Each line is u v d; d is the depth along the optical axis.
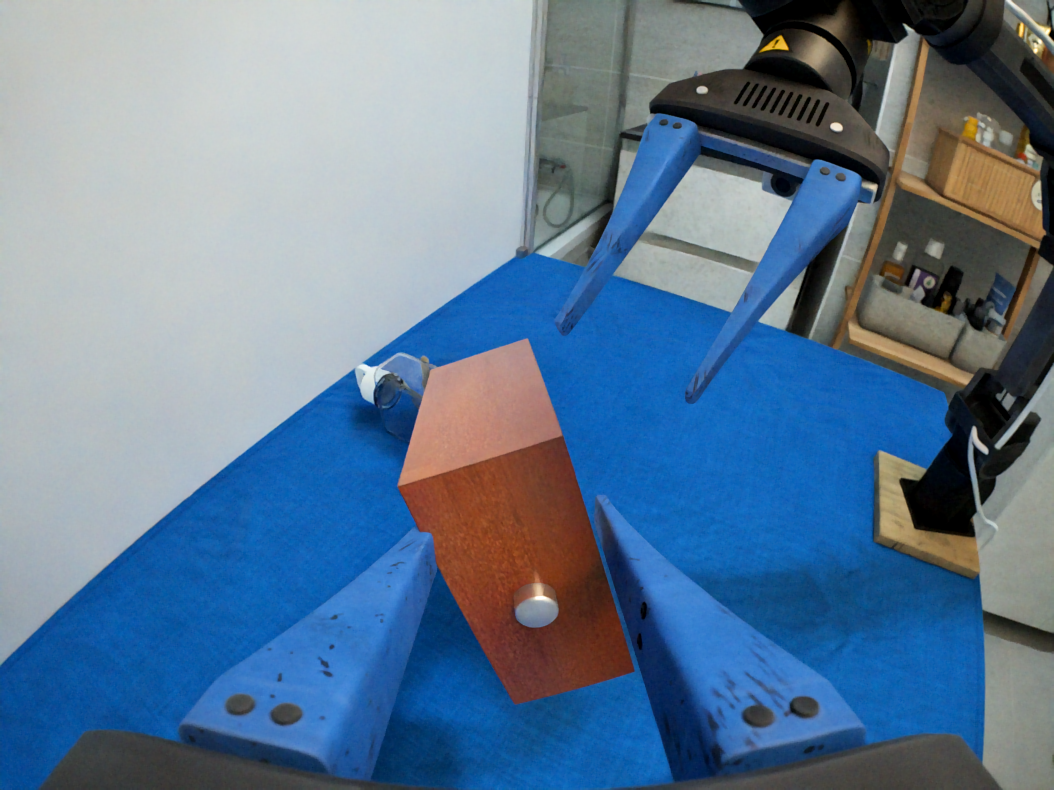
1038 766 0.645
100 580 0.385
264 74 0.394
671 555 0.468
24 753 0.228
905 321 0.914
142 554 0.419
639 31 1.509
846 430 0.619
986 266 0.920
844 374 0.725
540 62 0.765
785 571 0.449
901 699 0.327
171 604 0.383
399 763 0.306
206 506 0.478
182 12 0.293
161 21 0.282
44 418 0.313
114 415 0.379
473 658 0.381
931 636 0.372
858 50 0.198
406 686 0.357
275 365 0.550
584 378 0.685
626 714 0.345
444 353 0.717
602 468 0.557
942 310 0.897
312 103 0.458
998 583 0.908
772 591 0.432
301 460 0.542
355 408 0.616
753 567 0.454
